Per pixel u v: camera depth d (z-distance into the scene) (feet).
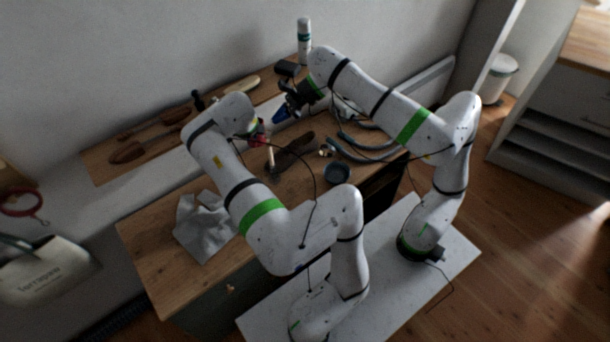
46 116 3.098
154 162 4.270
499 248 6.712
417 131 2.958
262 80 4.206
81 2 2.701
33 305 4.103
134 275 5.591
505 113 9.047
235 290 4.555
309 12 4.263
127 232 4.361
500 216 7.149
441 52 7.362
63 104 3.123
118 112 3.518
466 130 3.034
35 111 3.012
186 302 3.829
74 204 3.923
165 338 5.798
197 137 2.922
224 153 2.843
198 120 3.004
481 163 8.024
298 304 3.343
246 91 4.058
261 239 2.368
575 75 5.613
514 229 6.960
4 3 2.419
